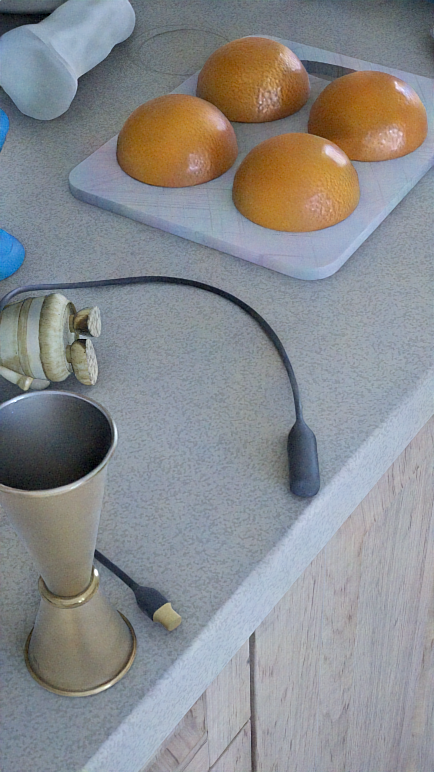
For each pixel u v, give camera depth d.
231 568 0.518
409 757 1.122
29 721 0.467
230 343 0.625
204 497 0.548
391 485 0.748
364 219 0.686
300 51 0.831
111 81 0.826
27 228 0.704
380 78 0.733
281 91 0.759
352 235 0.675
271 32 0.871
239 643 0.527
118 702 0.472
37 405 0.428
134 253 0.683
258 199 0.677
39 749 0.458
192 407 0.591
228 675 0.630
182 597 0.508
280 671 0.697
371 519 0.737
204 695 0.615
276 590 0.540
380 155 0.725
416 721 1.081
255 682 0.671
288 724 0.749
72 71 0.762
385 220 0.700
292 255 0.663
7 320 0.589
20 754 0.457
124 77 0.830
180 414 0.588
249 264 0.673
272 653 0.673
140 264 0.676
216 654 0.510
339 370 0.608
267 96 0.756
